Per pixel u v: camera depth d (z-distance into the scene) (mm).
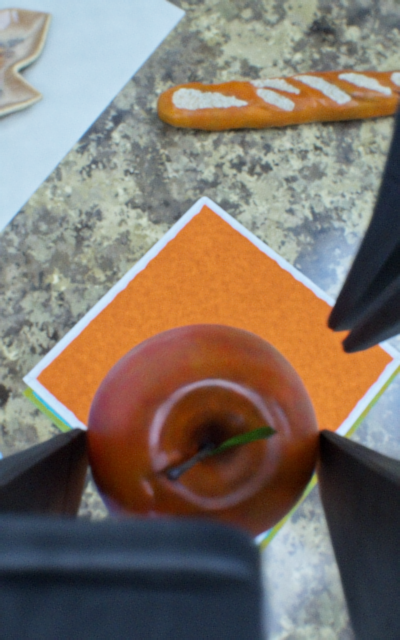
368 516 111
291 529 394
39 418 408
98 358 419
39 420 408
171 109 457
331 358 426
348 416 414
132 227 453
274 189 467
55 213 453
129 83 490
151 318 429
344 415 414
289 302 437
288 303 437
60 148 469
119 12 510
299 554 390
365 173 474
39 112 478
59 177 462
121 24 506
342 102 465
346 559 127
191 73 495
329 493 140
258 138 480
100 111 481
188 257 444
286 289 440
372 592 110
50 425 407
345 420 413
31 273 439
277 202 464
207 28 509
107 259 444
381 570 105
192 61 499
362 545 116
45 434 405
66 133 474
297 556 389
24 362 419
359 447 125
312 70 501
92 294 436
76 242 447
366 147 481
